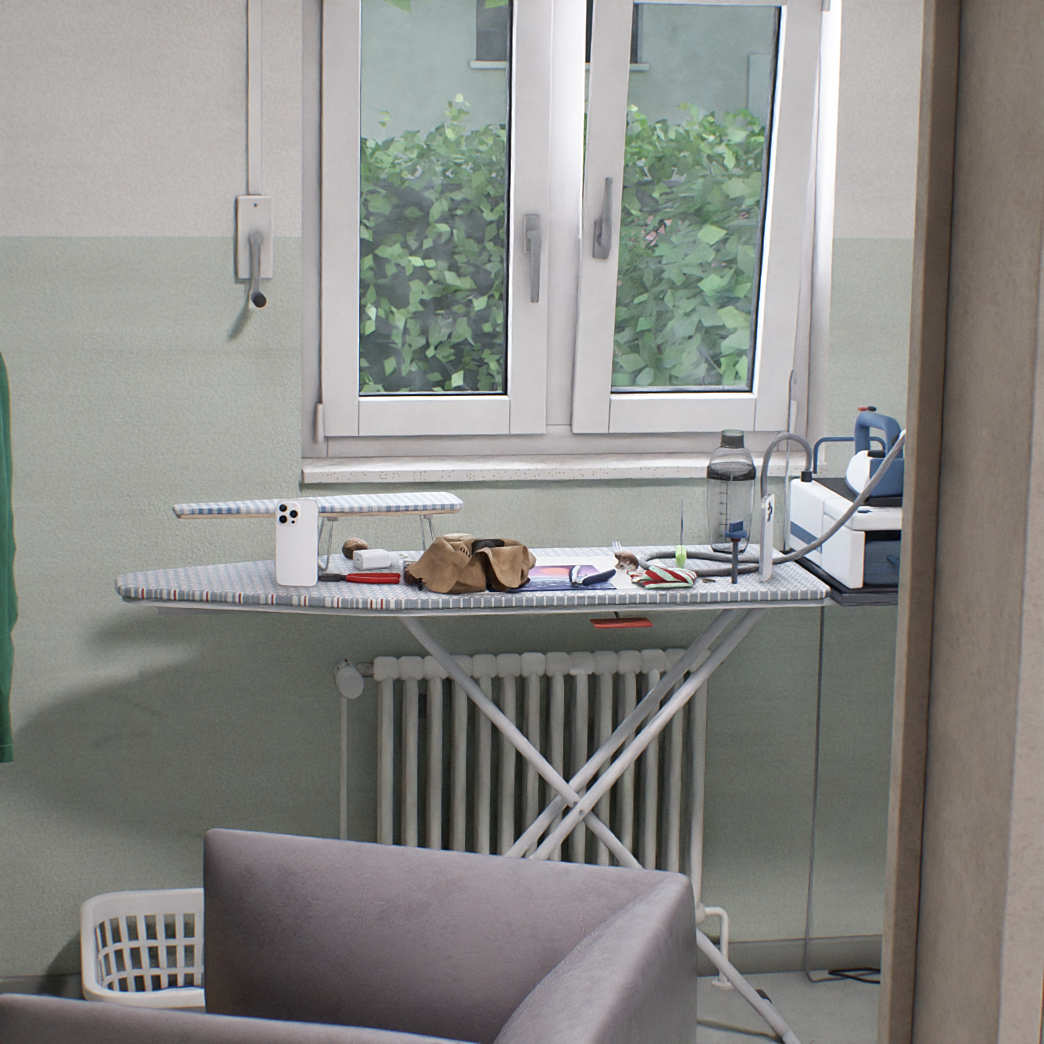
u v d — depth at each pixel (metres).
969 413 0.958
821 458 4.828
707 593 4.225
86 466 4.561
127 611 4.624
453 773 4.741
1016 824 0.926
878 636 4.900
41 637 4.604
